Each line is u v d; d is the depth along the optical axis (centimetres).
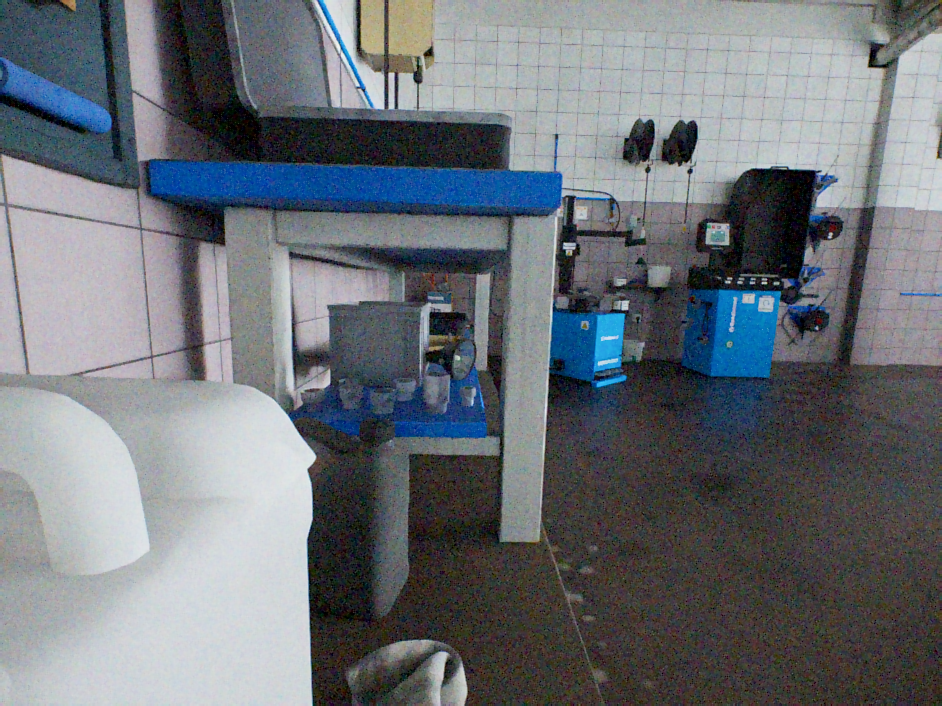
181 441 18.5
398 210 74.6
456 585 71.8
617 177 426.4
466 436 81.1
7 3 45.0
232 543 17.1
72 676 10.8
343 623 63.2
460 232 76.9
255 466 20.1
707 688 77.7
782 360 457.5
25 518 16.4
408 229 76.7
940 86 418.8
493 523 90.9
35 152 46.9
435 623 63.7
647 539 123.6
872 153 427.2
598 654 84.3
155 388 22.7
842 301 449.0
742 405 273.8
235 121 77.9
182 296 77.0
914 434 224.9
